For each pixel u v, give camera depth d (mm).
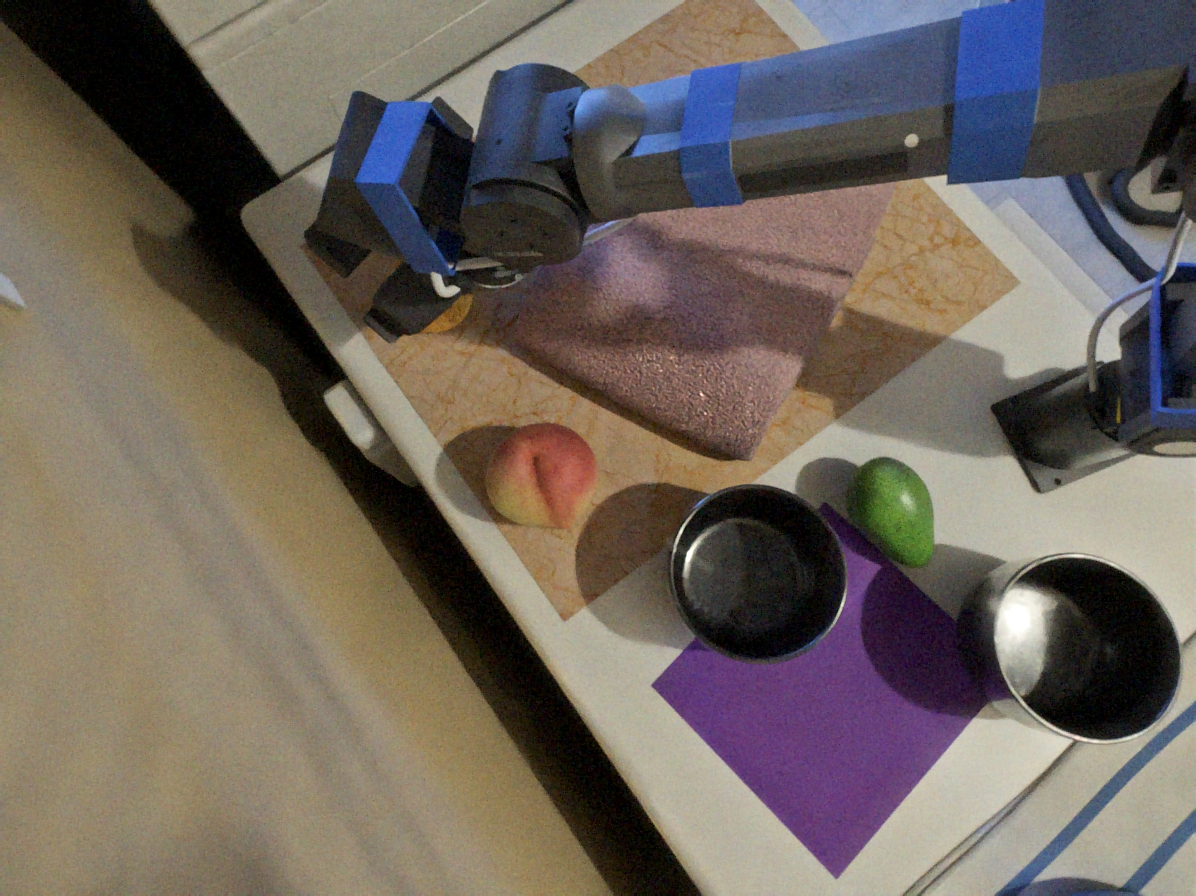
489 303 605
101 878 171
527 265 358
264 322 913
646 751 526
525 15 773
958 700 531
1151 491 563
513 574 556
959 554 554
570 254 340
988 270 605
